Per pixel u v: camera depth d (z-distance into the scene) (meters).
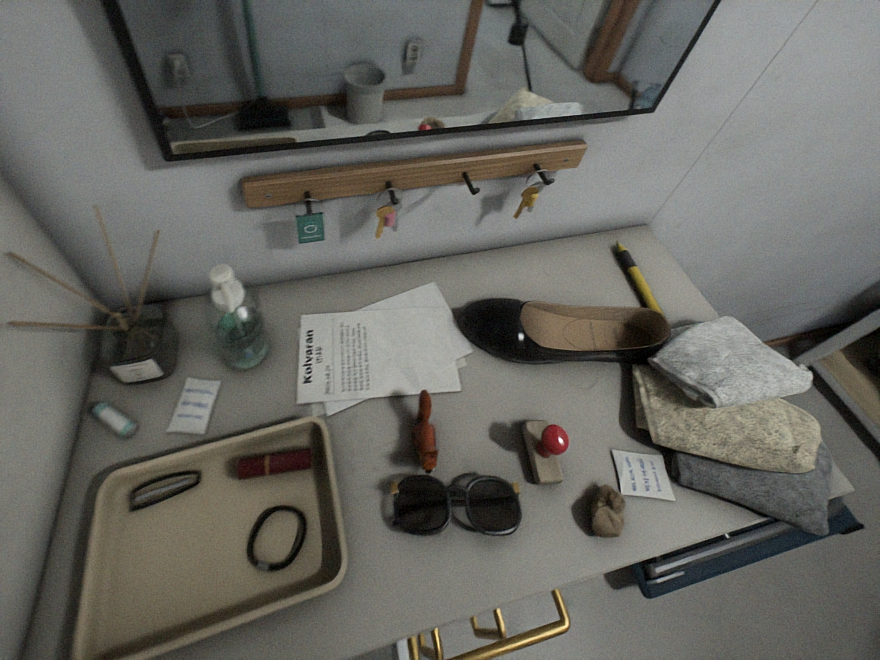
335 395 0.509
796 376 0.474
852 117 0.642
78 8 0.319
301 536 0.414
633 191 0.652
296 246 0.568
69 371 0.472
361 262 0.626
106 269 0.519
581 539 0.432
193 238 0.515
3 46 0.326
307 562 0.407
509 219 0.632
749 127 0.604
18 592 0.364
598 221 0.690
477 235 0.643
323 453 0.464
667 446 0.473
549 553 0.423
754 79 0.536
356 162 0.487
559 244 0.686
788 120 0.612
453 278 0.632
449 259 0.654
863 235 0.988
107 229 0.475
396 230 0.543
